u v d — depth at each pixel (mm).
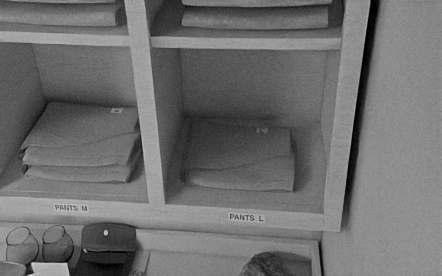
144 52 833
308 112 1212
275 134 1130
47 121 1122
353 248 919
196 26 851
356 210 897
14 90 1140
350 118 845
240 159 1064
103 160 1032
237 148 1097
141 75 855
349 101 829
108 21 862
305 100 1197
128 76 1226
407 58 607
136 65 846
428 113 525
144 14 800
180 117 1201
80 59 1221
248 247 1437
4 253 1515
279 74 1172
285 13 840
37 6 903
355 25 766
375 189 752
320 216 956
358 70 801
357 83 812
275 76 1176
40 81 1263
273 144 1095
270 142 1104
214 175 1031
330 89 1051
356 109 921
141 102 881
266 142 1107
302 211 960
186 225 1453
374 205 756
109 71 1226
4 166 1106
